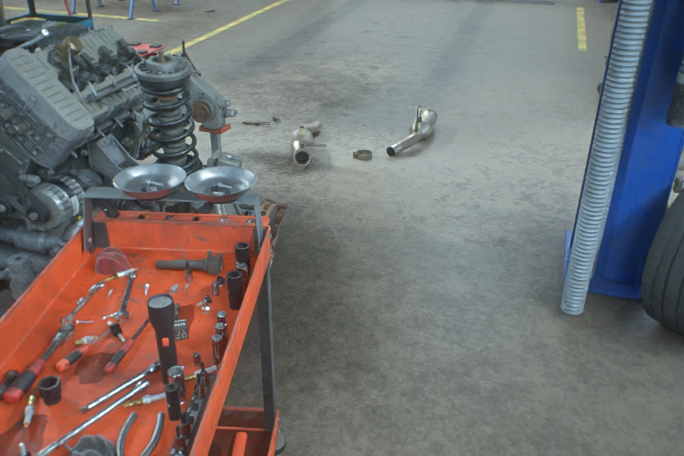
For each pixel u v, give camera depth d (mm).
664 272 2244
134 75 2098
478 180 3726
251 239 1542
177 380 1094
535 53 6281
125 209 2171
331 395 2201
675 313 2289
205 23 7297
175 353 1141
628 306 2670
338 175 3766
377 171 3821
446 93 5152
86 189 1524
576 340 2474
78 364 1208
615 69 2121
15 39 2042
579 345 2448
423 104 4908
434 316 2594
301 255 2988
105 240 1563
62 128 1837
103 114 2000
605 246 2758
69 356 1202
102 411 1088
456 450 2001
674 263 2211
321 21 7470
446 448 2007
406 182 3693
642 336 2501
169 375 1091
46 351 1216
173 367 1109
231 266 1507
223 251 1560
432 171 3830
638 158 2551
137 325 1312
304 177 3736
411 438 2040
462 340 2464
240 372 2296
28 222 2020
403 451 1995
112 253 1477
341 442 2023
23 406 1115
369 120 4587
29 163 1927
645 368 2341
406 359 2366
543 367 2338
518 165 3920
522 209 3416
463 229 3220
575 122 4592
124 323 1317
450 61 5999
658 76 2402
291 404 2162
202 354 1236
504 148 4155
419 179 3730
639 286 2766
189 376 1165
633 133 2519
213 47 6354
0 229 2153
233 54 6131
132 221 1539
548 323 2563
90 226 1514
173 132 1953
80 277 1461
